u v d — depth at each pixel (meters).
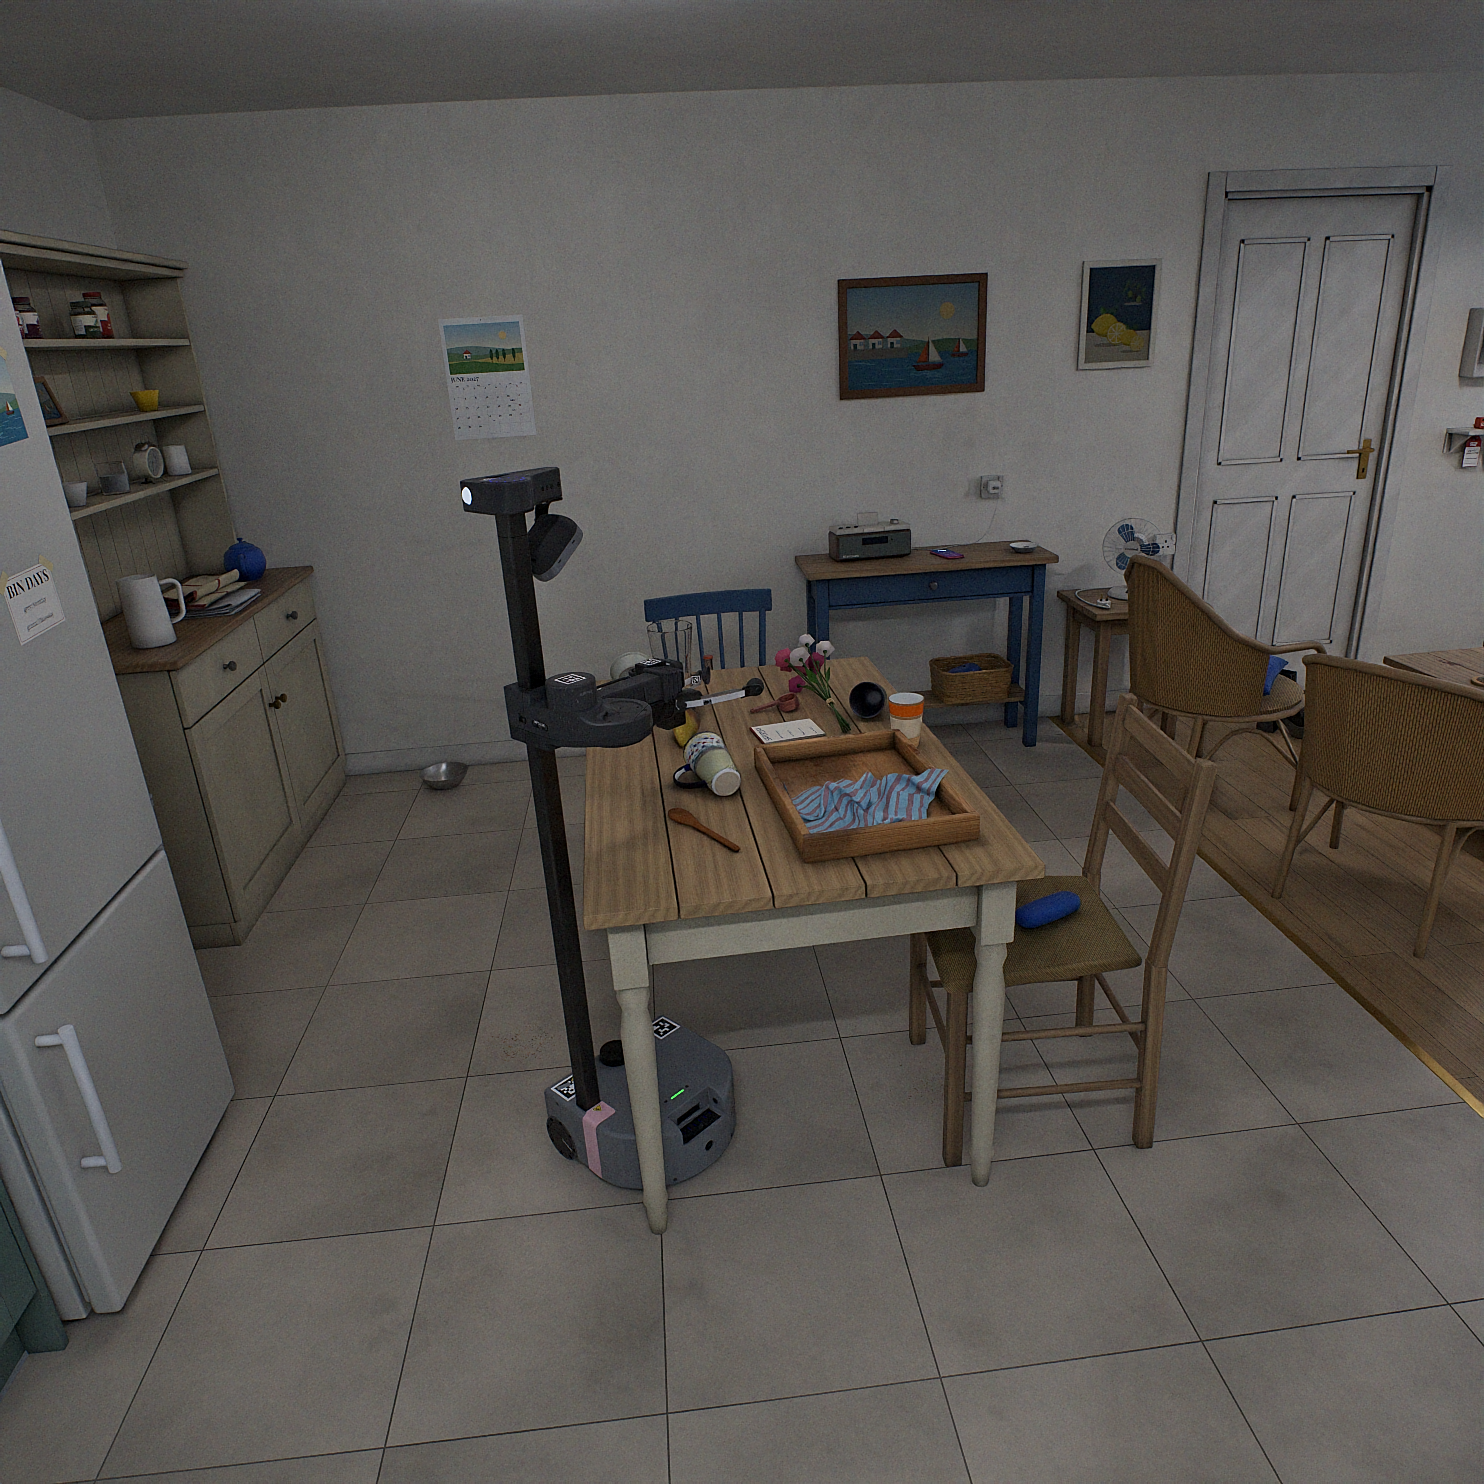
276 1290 1.910
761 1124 2.258
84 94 3.043
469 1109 2.349
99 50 2.636
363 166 3.492
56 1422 1.680
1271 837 3.355
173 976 2.131
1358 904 2.952
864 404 3.942
